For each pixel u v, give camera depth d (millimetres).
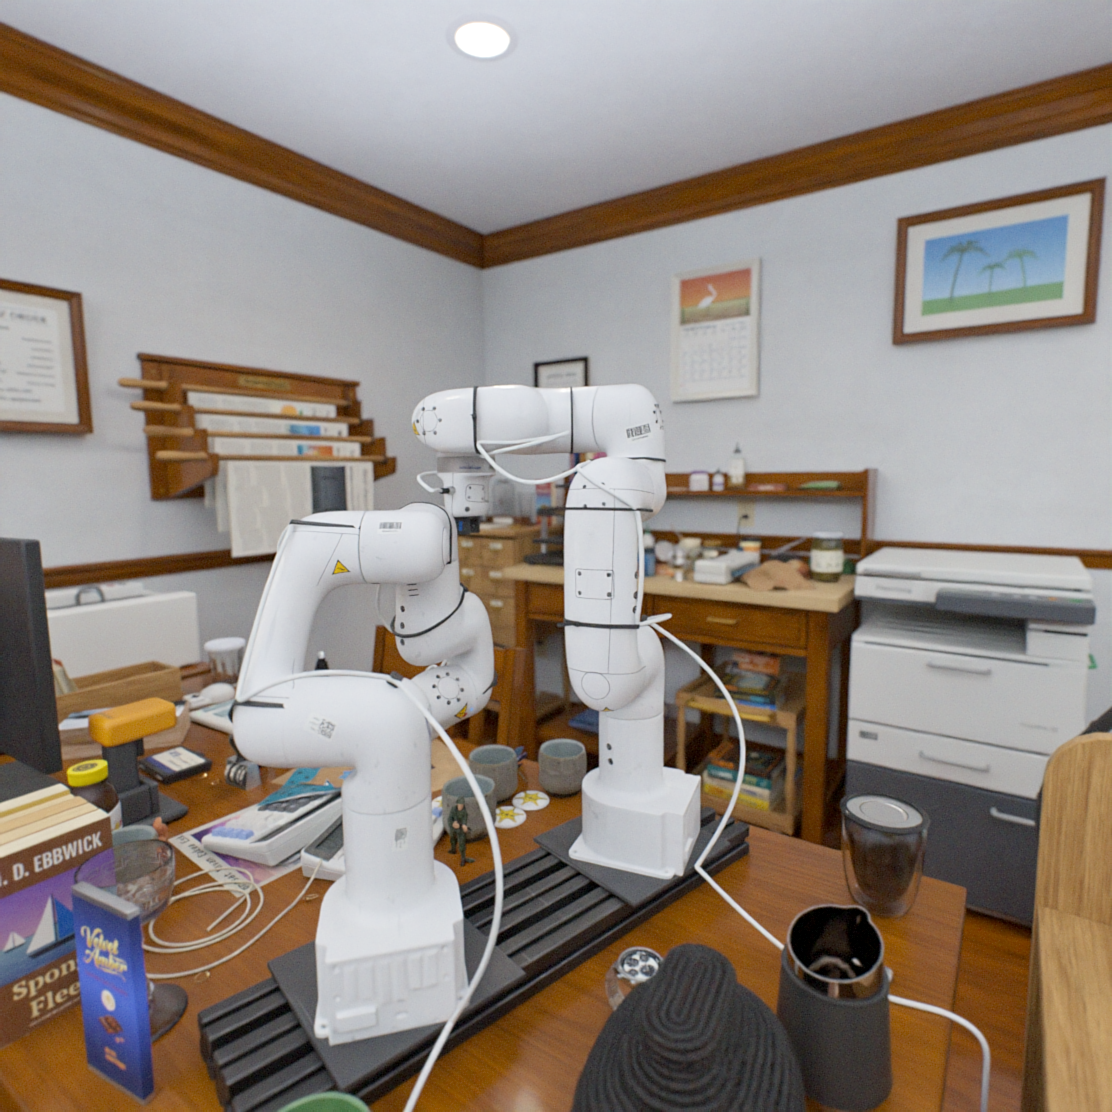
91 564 1973
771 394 2605
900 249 2279
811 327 2499
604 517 674
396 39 1761
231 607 2356
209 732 1338
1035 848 1762
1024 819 1745
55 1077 572
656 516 2934
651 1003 437
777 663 2435
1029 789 1757
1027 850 1773
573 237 3008
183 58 1832
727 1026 449
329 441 2434
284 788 1071
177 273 2149
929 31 1750
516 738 1342
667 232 2781
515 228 3095
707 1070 411
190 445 2038
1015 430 2177
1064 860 708
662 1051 409
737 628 2154
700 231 2702
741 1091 417
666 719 2894
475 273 3306
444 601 805
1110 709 1371
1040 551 2150
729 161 2473
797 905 788
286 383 2467
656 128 2230
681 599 2259
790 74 1933
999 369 2185
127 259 2028
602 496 675
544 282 3147
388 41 1769
